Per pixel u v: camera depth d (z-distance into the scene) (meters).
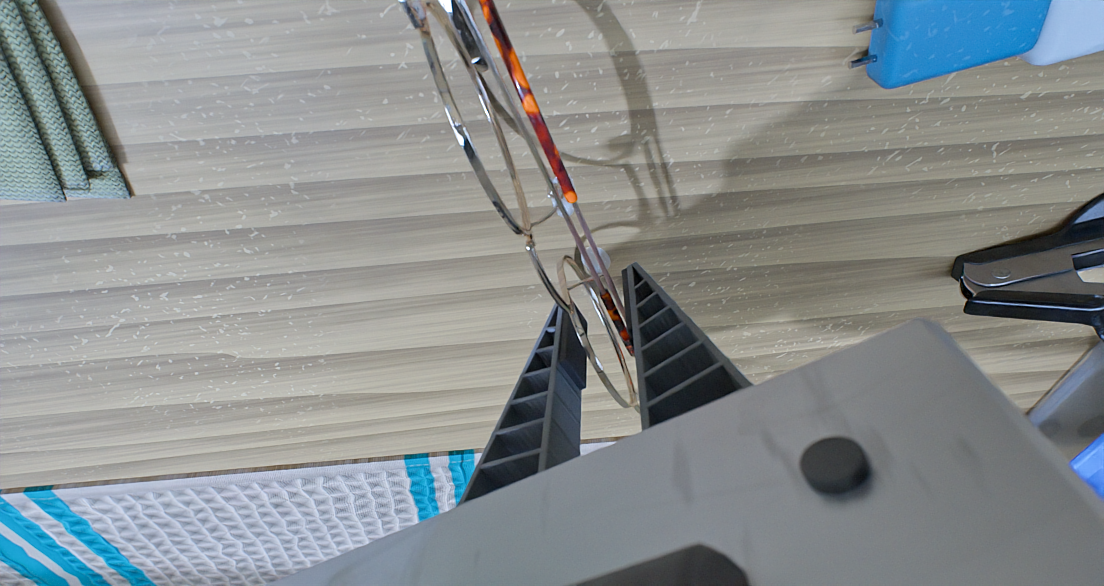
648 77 0.140
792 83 0.145
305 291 0.172
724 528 0.058
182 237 0.154
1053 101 0.158
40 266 0.155
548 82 0.137
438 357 0.199
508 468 0.123
